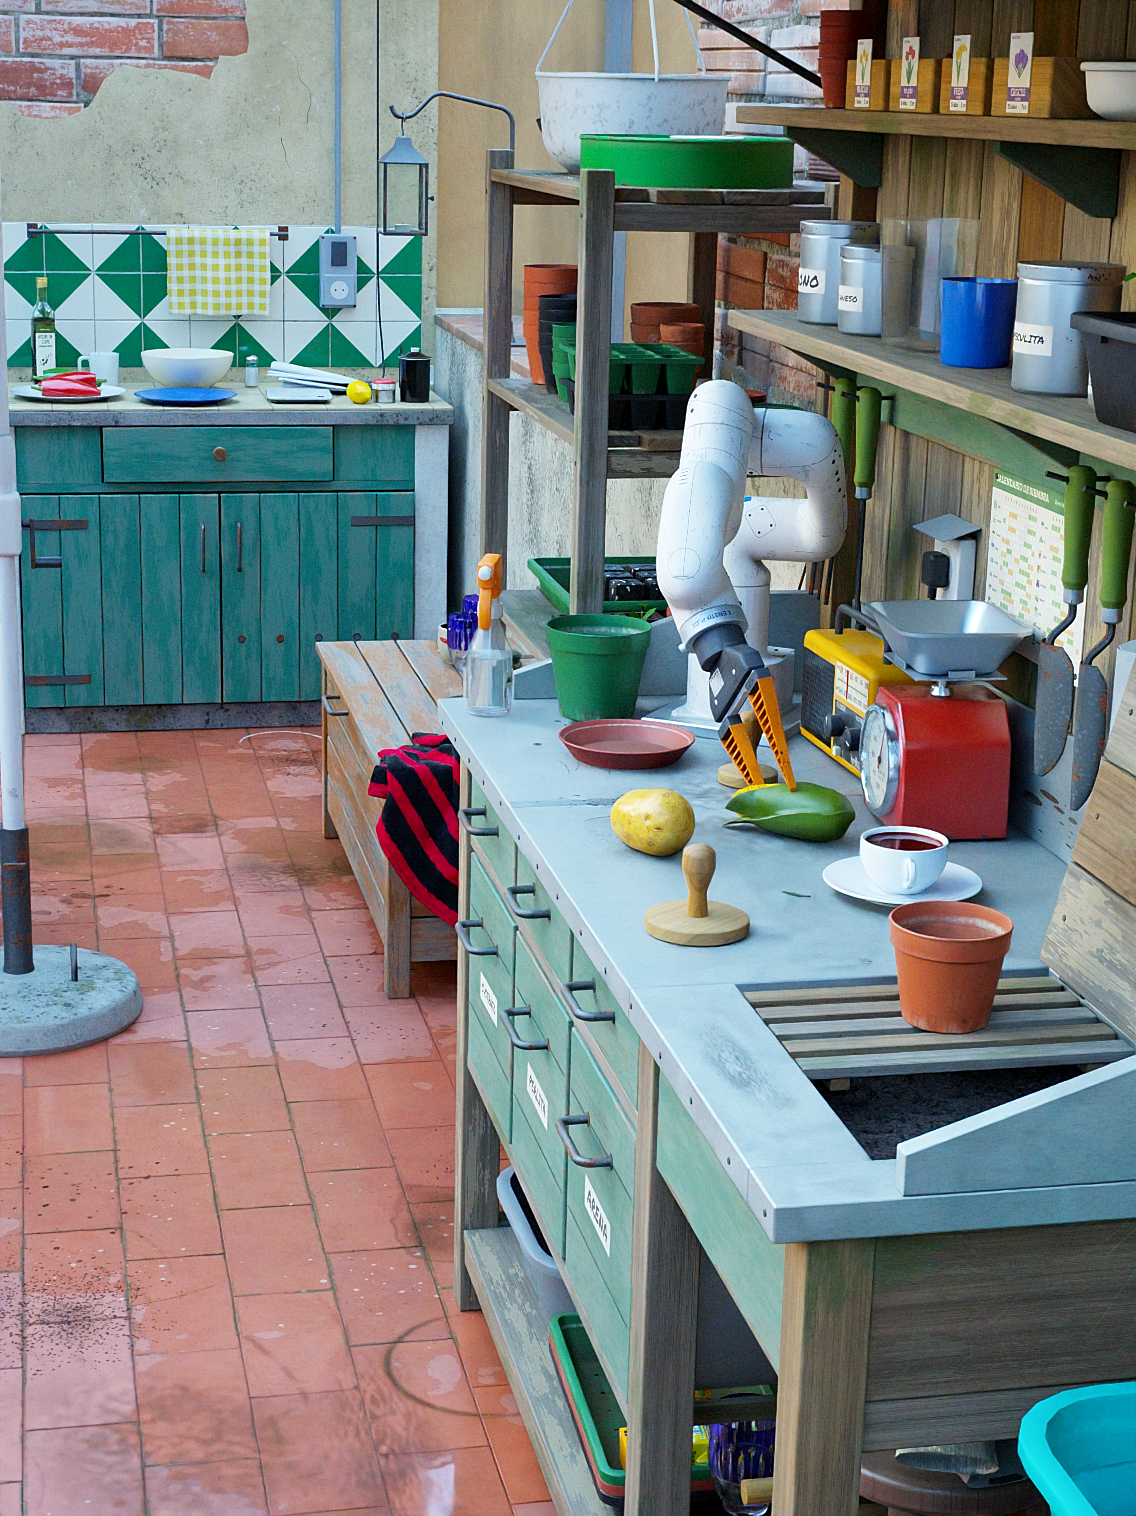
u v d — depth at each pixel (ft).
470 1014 11.107
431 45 22.517
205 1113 13.769
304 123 22.465
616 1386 8.431
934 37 9.877
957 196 9.687
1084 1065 7.169
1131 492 7.885
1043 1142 6.182
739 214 10.947
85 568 21.226
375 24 22.365
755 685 9.067
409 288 23.033
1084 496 8.189
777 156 11.226
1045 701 8.367
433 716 16.458
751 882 8.562
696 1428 9.360
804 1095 6.753
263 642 21.707
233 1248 12.184
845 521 10.251
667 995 7.474
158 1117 13.697
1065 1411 5.959
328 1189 12.858
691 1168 7.336
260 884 17.711
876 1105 7.167
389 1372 11.039
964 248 9.632
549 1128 9.404
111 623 21.394
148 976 15.848
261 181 22.527
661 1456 8.058
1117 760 7.540
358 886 17.718
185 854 18.355
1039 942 8.023
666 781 9.788
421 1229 12.435
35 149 22.056
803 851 8.926
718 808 9.436
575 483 11.166
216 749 21.252
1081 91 7.590
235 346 22.850
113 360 22.225
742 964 7.755
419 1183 12.955
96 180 22.227
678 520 9.235
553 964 9.229
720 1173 7.016
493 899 10.436
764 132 12.694
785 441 9.730
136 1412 10.666
